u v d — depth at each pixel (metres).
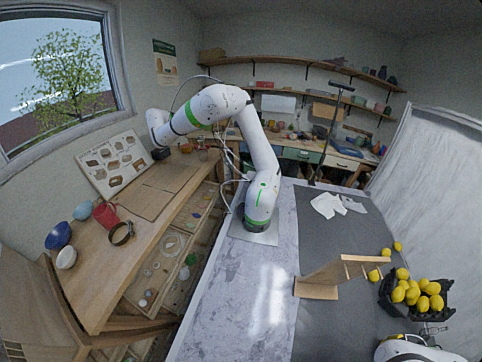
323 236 0.535
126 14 0.285
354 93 0.959
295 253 0.488
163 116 0.579
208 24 0.928
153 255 0.635
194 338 0.237
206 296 0.362
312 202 0.712
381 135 1.012
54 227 0.269
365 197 0.724
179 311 0.614
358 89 0.909
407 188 0.385
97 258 0.278
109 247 0.323
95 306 0.159
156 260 0.612
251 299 0.352
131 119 0.677
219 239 0.571
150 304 0.396
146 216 0.450
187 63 1.002
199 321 0.286
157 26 0.515
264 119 1.528
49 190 0.267
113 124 0.562
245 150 1.232
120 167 0.608
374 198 0.671
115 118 0.596
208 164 0.794
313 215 0.651
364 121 1.084
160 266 0.586
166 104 0.950
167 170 0.738
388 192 0.540
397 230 0.409
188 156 0.903
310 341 0.200
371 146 1.116
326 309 0.275
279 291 0.367
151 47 0.578
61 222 0.300
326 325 0.229
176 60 0.855
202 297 0.358
